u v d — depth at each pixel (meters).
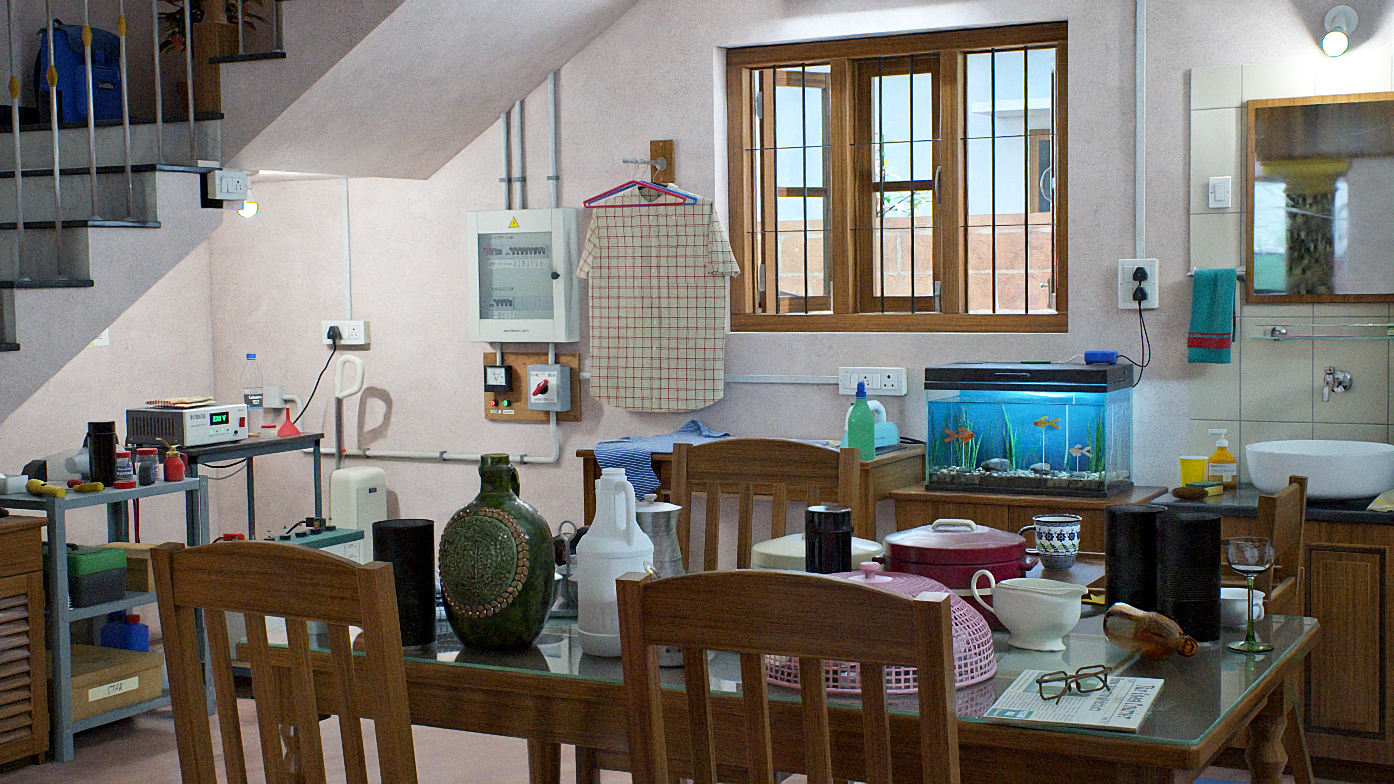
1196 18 5.278
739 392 6.053
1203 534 2.856
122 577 5.377
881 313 5.914
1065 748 2.375
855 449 3.843
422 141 6.268
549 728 2.837
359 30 5.391
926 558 2.987
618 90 6.198
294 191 6.889
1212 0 5.254
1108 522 2.989
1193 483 5.030
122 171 5.474
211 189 5.613
